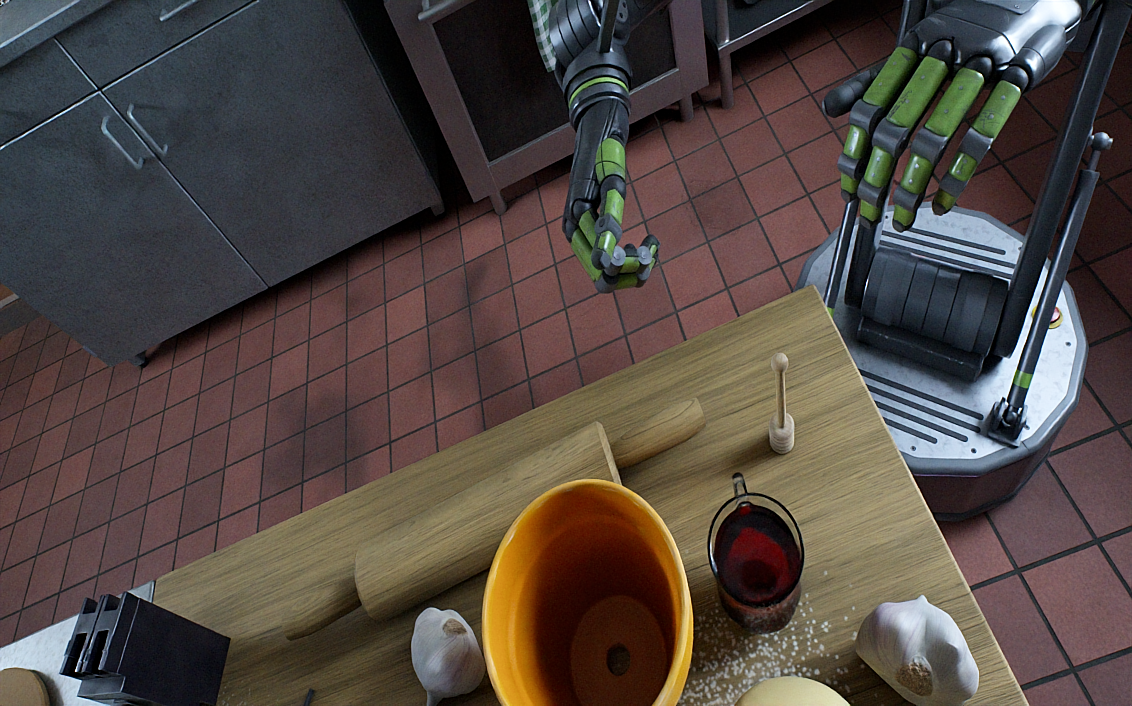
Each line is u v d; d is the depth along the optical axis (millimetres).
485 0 1594
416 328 2019
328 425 1950
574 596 506
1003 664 425
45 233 1881
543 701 434
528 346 1839
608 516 459
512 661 433
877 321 1215
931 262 1162
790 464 532
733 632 487
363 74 1770
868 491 502
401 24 1580
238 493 1941
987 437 1098
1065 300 1161
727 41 1860
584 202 526
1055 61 384
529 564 463
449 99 1739
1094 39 893
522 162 1924
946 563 462
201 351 2319
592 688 491
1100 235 1448
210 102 1731
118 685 517
